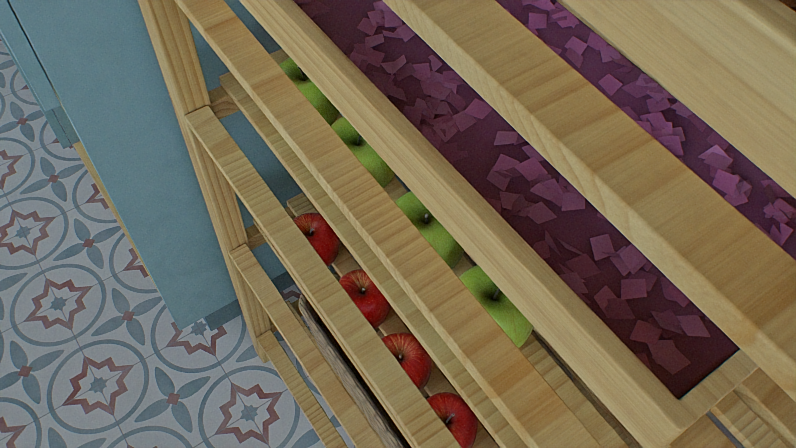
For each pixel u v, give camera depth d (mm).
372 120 442
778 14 194
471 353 388
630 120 229
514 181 435
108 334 1362
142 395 1297
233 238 991
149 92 860
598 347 347
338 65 448
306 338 932
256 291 969
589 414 596
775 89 200
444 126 457
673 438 335
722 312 196
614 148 222
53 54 750
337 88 463
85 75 791
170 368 1327
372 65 488
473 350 389
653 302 391
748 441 587
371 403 1020
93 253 1461
